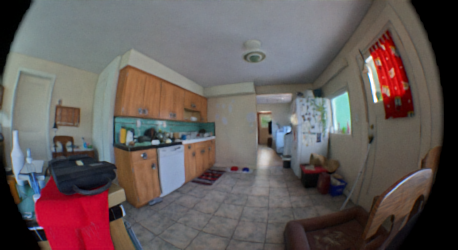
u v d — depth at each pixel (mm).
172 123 2823
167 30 1251
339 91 1605
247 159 3347
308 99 2246
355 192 885
